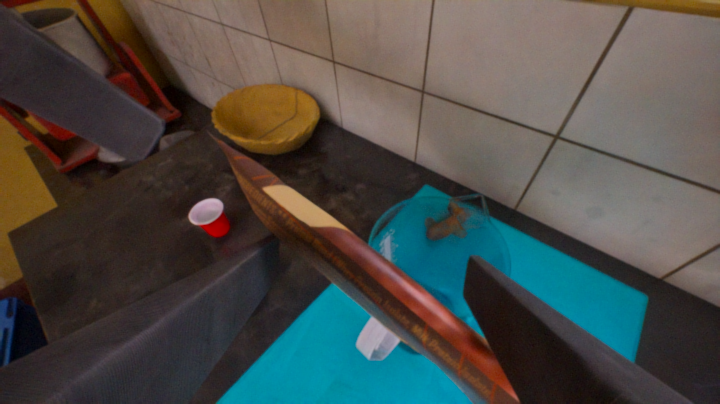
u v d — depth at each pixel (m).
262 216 0.086
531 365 0.055
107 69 0.929
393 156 0.577
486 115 0.402
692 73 0.251
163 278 0.424
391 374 0.328
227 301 0.063
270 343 0.357
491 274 0.078
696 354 0.325
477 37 0.347
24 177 1.135
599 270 0.397
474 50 0.358
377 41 0.444
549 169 0.391
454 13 0.347
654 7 0.248
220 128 0.567
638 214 0.352
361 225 0.468
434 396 0.312
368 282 0.074
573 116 0.332
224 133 0.557
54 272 0.442
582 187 0.376
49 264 0.452
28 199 1.174
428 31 0.382
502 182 0.455
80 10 1.042
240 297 0.070
